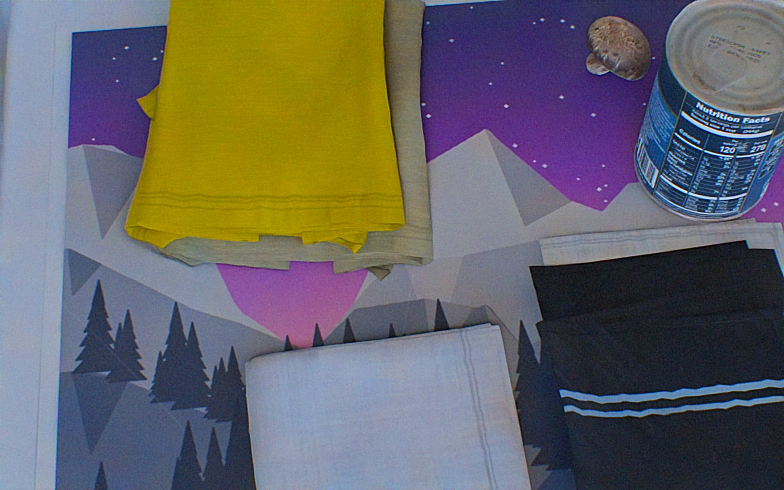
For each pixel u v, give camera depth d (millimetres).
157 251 795
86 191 817
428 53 874
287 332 767
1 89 891
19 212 813
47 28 888
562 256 789
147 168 800
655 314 760
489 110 850
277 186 800
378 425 727
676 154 765
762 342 749
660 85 751
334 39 853
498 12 893
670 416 725
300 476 710
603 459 707
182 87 833
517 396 746
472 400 735
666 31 884
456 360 746
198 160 805
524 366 756
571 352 741
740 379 738
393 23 870
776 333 752
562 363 733
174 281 784
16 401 747
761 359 744
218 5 862
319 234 786
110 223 805
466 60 871
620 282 775
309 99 828
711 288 770
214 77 835
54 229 805
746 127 720
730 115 713
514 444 722
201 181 799
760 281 773
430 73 866
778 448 713
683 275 777
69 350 761
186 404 743
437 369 743
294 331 767
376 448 720
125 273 787
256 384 736
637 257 787
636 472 704
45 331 769
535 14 892
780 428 720
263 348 761
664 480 701
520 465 718
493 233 802
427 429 726
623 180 822
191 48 847
